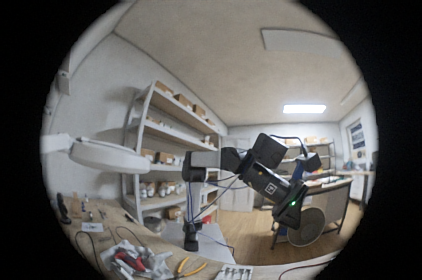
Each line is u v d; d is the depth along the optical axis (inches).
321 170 73.40
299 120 102.66
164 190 39.41
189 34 30.36
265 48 33.20
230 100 86.28
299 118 97.97
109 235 8.59
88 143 2.80
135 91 36.86
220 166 12.10
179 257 9.97
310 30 11.48
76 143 2.21
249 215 89.17
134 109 37.54
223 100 87.01
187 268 7.69
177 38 31.87
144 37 26.40
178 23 23.41
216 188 73.64
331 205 24.84
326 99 50.81
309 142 87.06
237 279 4.92
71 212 5.67
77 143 2.24
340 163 66.68
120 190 29.62
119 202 27.85
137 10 10.41
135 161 4.44
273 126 121.58
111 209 18.25
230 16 20.15
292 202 6.66
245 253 35.44
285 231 36.96
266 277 4.48
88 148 2.52
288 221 6.61
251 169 9.03
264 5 10.78
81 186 15.26
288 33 19.08
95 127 22.44
